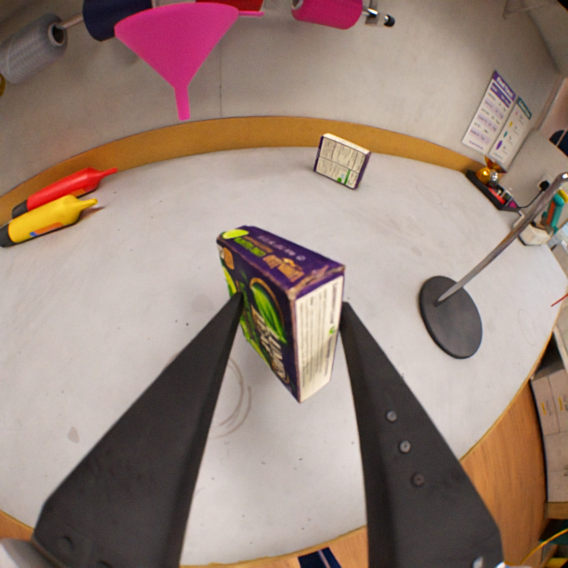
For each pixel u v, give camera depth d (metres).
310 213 0.293
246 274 0.098
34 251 0.219
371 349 0.079
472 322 0.210
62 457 0.099
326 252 0.257
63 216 0.223
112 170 0.294
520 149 0.470
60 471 0.090
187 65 0.114
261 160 0.369
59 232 0.243
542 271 0.338
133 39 0.070
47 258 0.215
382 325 0.212
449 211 0.366
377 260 0.259
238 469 0.132
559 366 0.696
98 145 0.275
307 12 0.127
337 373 0.183
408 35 0.193
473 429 0.147
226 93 0.289
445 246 0.297
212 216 0.274
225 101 0.302
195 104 0.290
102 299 0.196
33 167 0.222
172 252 0.237
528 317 0.239
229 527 0.101
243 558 0.083
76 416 0.127
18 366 0.130
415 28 0.174
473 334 0.202
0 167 0.162
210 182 0.318
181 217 0.270
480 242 0.328
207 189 0.307
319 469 0.136
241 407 0.161
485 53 0.167
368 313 0.218
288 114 0.355
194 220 0.268
